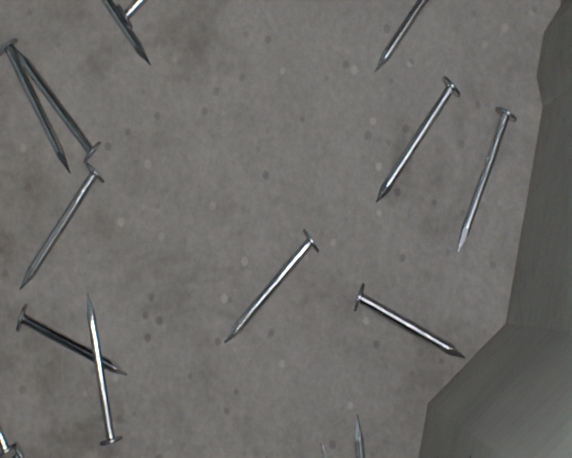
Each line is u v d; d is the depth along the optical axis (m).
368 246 0.439
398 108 0.441
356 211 0.440
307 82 0.441
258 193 0.440
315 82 0.441
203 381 0.438
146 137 0.440
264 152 0.440
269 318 0.438
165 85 0.441
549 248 0.389
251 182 0.440
